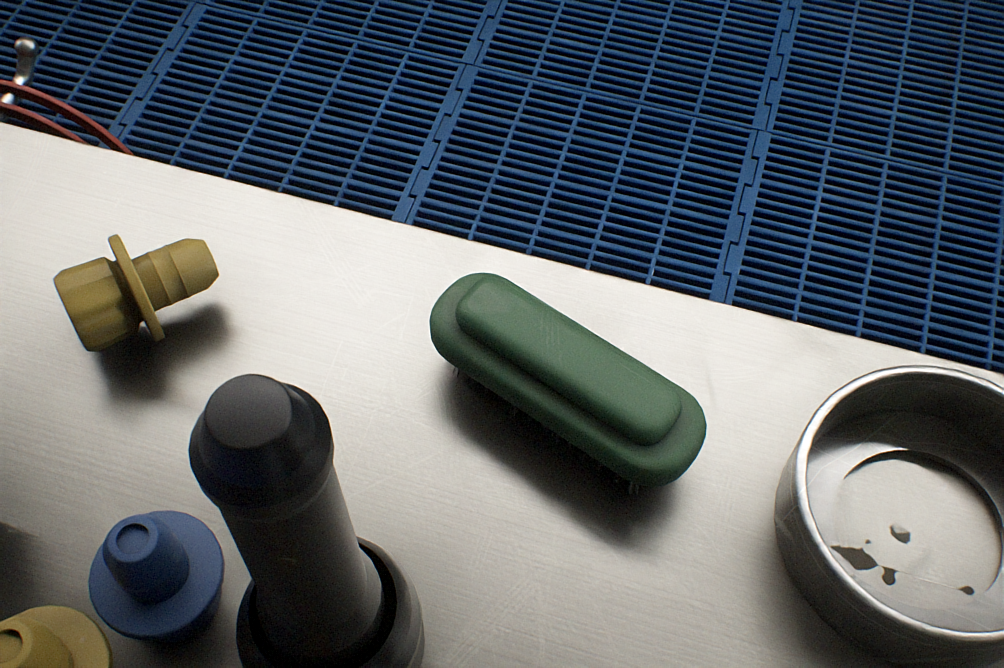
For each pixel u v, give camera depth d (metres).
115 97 1.591
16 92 0.546
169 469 0.416
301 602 0.294
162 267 0.424
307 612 0.301
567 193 1.502
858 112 1.593
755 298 1.429
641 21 1.680
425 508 0.408
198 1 1.687
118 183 0.485
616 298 0.456
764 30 1.669
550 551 0.400
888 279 1.451
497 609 0.389
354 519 0.406
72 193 0.482
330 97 1.589
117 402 0.430
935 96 1.597
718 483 0.414
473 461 0.418
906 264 1.446
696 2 1.705
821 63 1.629
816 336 0.447
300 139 1.548
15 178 0.486
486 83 1.610
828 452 0.416
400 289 0.458
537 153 1.551
